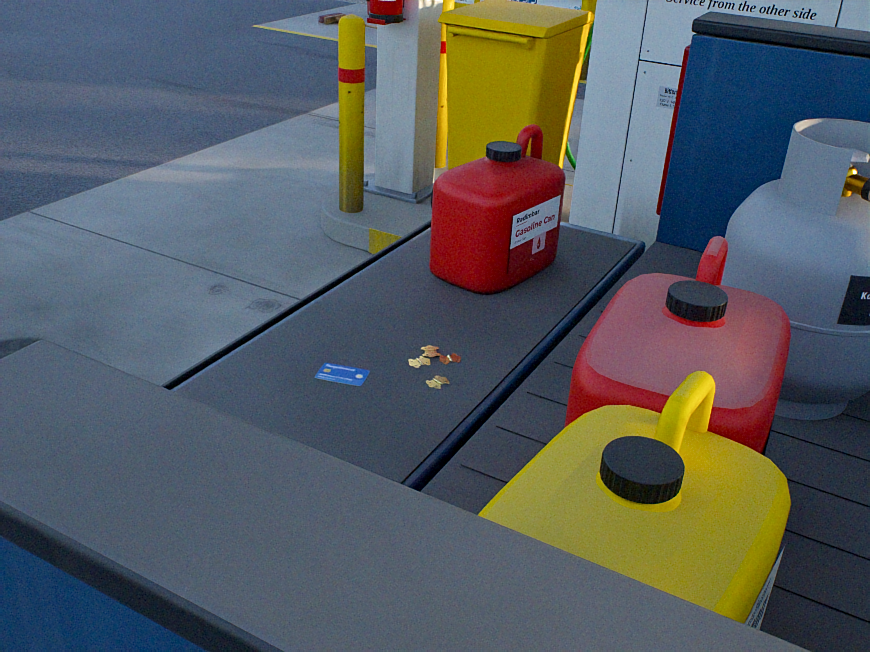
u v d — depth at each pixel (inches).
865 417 59.50
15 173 187.80
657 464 31.53
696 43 76.06
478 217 69.49
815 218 52.85
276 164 200.51
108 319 134.93
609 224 148.17
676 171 81.26
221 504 18.97
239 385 59.40
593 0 273.89
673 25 130.76
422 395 59.36
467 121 153.98
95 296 141.22
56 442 20.59
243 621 16.23
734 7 125.73
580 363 42.21
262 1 386.26
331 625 16.22
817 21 121.28
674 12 129.98
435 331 67.10
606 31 135.94
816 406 58.41
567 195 177.89
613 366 41.20
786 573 46.26
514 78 146.06
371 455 53.39
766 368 41.72
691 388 34.15
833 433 57.68
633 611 16.86
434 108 170.71
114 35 311.74
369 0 155.29
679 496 31.93
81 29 317.93
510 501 32.34
